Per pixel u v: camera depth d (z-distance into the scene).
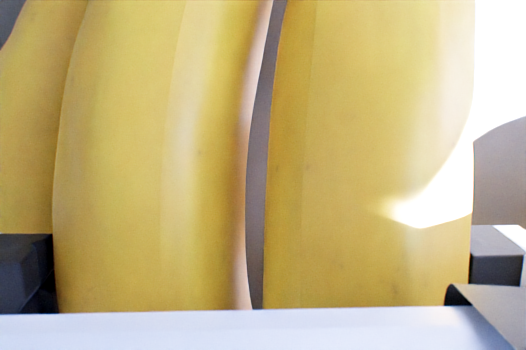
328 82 0.079
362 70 0.078
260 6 0.102
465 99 0.082
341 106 0.077
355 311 0.052
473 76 0.085
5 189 0.110
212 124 0.089
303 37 0.085
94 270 0.084
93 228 0.084
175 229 0.085
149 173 0.083
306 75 0.082
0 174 0.109
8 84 0.111
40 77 0.111
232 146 0.095
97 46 0.087
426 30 0.079
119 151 0.083
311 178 0.078
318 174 0.077
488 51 0.154
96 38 0.088
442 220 0.077
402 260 0.074
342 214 0.075
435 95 0.077
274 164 0.085
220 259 0.092
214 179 0.090
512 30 0.153
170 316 0.051
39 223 0.112
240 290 0.099
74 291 0.088
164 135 0.084
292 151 0.081
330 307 0.076
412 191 0.074
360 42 0.079
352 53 0.079
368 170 0.075
